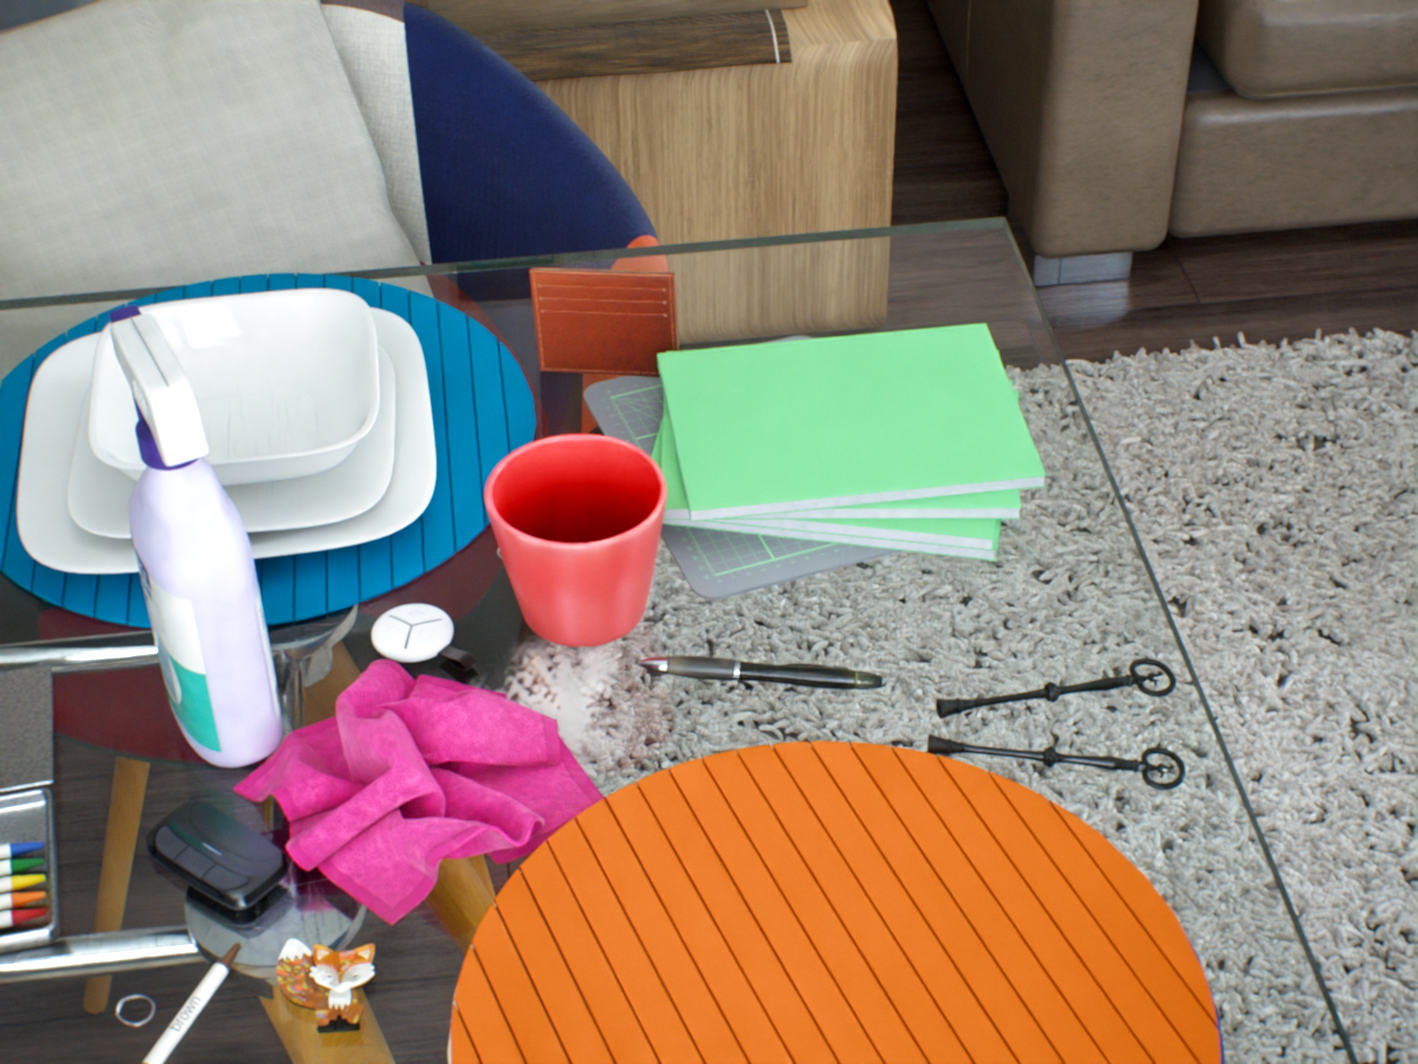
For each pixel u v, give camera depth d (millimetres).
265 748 1355
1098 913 1244
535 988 1214
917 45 3530
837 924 1241
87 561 1462
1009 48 2990
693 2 2654
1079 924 1238
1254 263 3072
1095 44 2788
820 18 2667
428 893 1280
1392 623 2502
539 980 1215
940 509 1484
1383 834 2276
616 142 2690
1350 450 2728
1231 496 2670
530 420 1601
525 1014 1199
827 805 1306
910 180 3240
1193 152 2935
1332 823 2287
